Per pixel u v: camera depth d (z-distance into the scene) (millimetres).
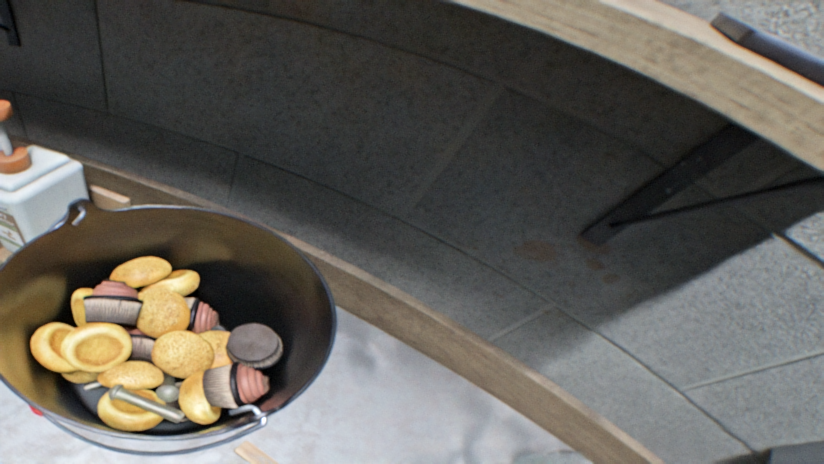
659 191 224
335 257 578
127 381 476
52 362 478
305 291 441
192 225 477
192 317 511
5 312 438
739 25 77
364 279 563
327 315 405
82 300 509
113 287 452
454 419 582
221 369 459
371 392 599
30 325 492
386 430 576
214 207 614
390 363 618
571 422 515
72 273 515
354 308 634
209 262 528
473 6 101
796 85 60
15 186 441
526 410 567
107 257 521
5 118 360
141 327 506
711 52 68
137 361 525
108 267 540
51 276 492
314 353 412
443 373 613
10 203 453
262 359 464
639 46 81
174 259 540
